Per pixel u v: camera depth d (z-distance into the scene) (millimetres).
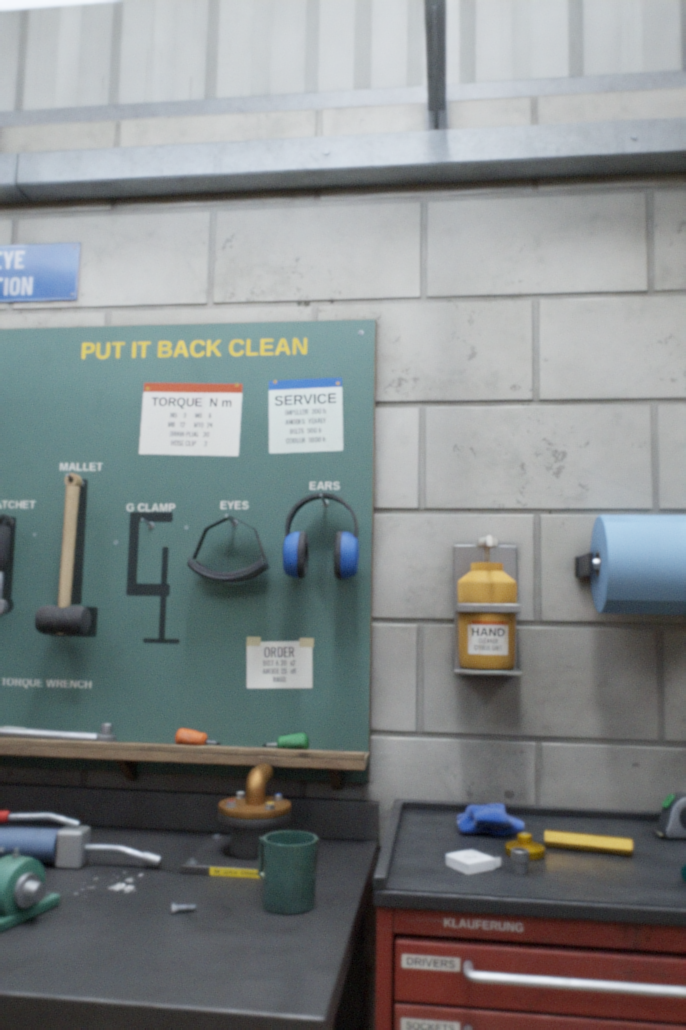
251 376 1684
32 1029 899
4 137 1839
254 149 1678
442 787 1568
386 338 1679
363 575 1610
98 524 1690
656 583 1373
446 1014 1058
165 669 1639
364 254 1704
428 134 1635
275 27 2019
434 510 1632
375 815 1538
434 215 1695
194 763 1611
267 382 1678
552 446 1613
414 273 1687
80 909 1160
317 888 1266
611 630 1561
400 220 1702
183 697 1628
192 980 945
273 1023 868
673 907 1037
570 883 1113
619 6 1915
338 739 1582
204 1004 888
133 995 906
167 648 1643
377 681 1605
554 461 1610
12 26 2111
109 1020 889
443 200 1700
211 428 1682
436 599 1609
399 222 1702
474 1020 1053
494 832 1341
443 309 1671
